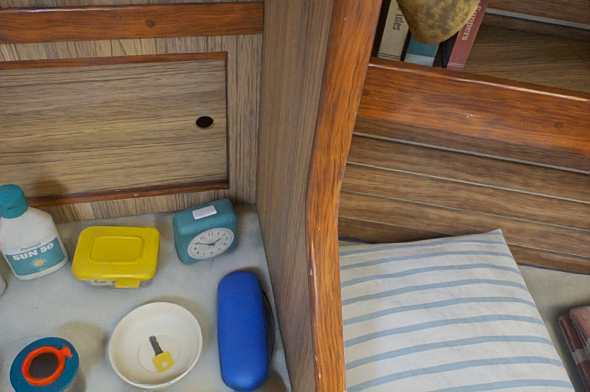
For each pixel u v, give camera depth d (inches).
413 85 23.32
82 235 28.79
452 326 28.38
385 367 27.28
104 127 27.39
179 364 26.22
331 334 18.81
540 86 22.84
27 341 26.63
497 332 28.58
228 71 25.59
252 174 31.42
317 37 15.10
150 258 28.26
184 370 25.85
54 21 21.63
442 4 17.65
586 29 29.24
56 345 23.89
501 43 28.31
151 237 29.11
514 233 39.24
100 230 29.10
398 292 30.14
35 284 28.65
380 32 27.10
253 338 26.12
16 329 26.97
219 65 25.95
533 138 24.47
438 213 38.92
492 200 37.69
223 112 28.23
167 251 30.71
